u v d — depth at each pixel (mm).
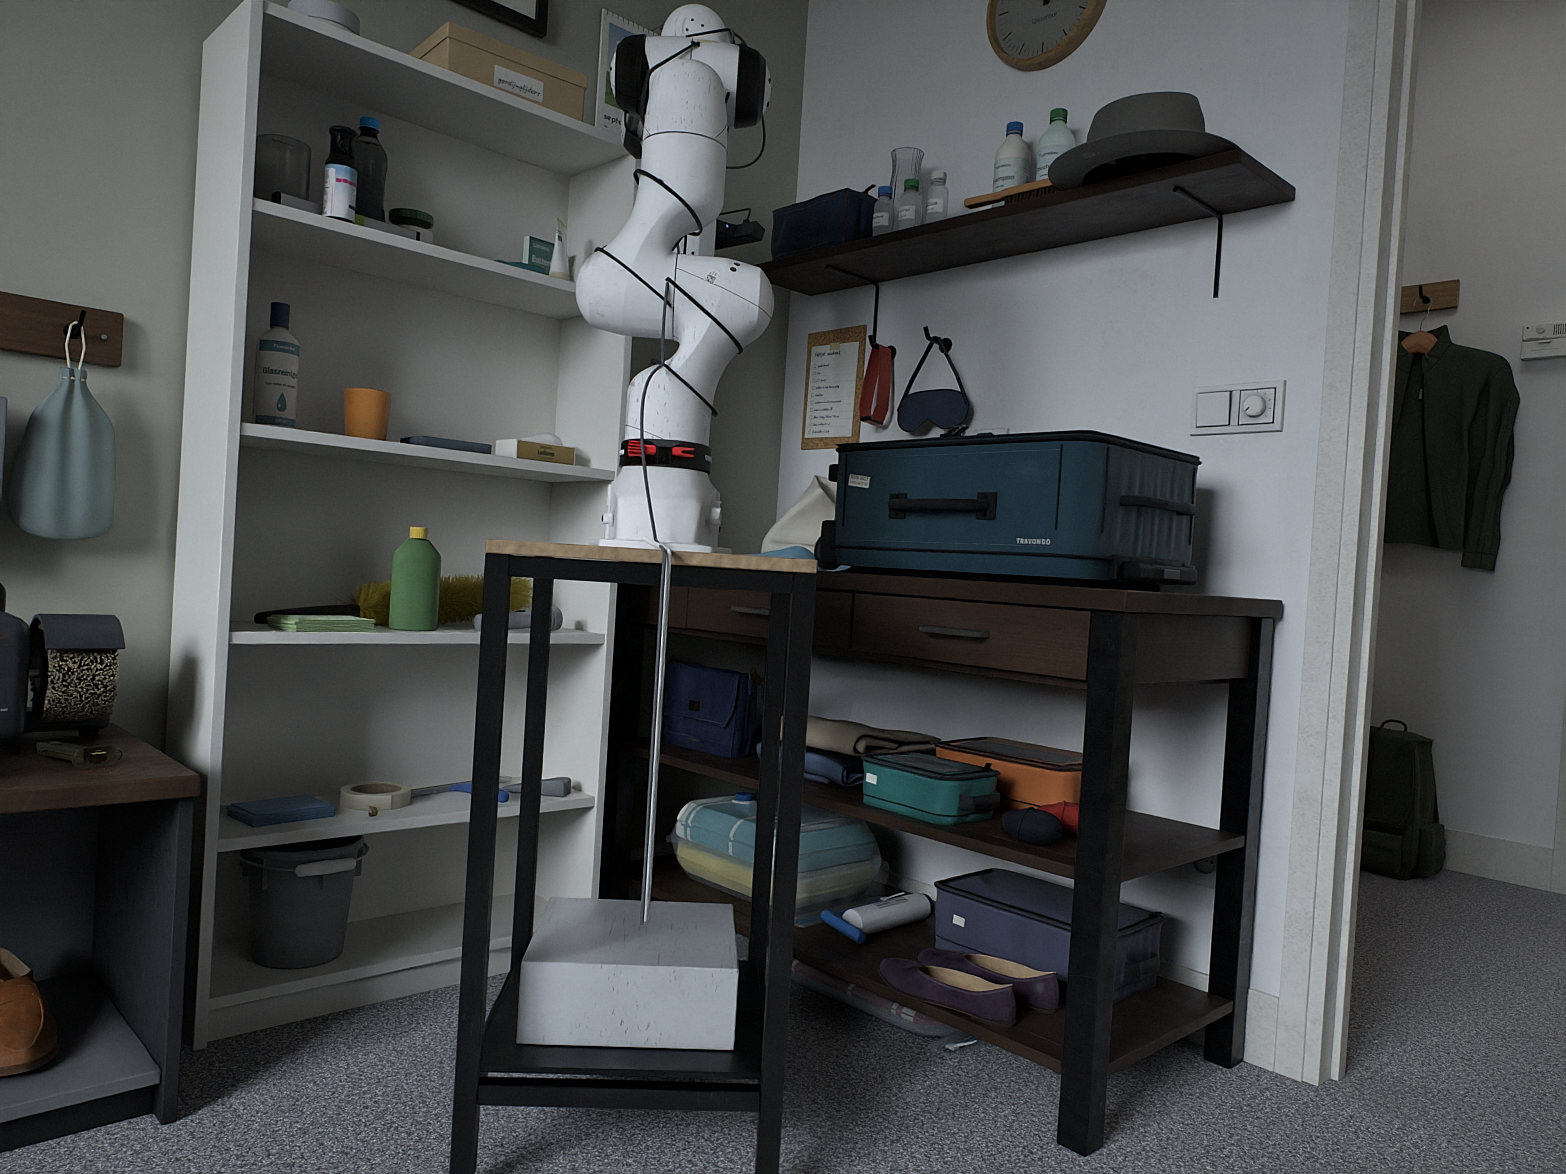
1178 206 1801
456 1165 1236
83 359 1603
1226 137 1829
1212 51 1852
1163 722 1874
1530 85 3054
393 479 1935
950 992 1589
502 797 1902
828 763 1871
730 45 1480
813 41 2564
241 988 1612
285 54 1679
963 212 2225
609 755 2222
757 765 2038
